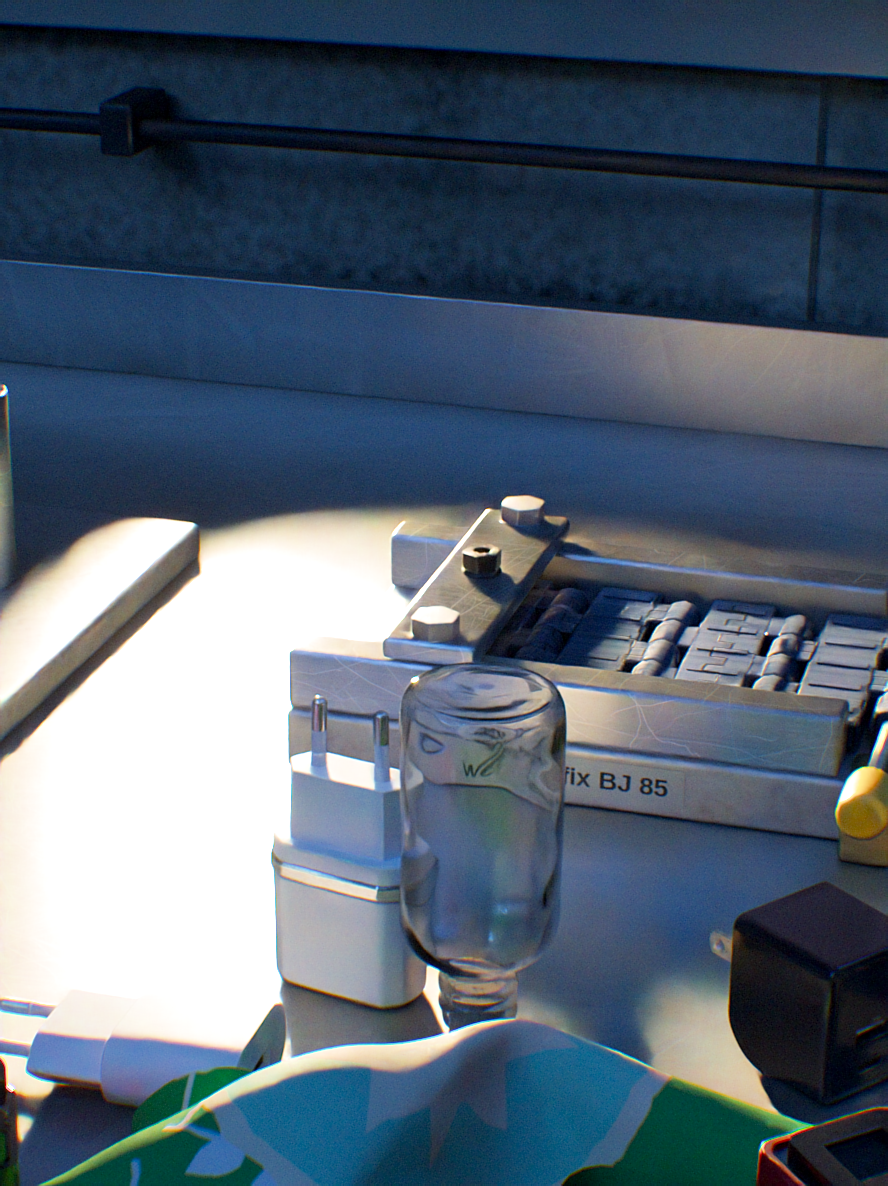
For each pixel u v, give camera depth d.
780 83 1.070
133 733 0.818
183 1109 0.531
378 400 1.144
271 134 1.099
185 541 0.946
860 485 1.048
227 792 0.780
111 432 1.098
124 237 1.180
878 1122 0.457
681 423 1.112
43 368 1.184
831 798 0.749
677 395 1.108
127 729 0.821
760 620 0.833
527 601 0.846
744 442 1.097
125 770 0.793
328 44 1.118
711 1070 0.639
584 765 0.768
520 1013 0.664
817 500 1.030
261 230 1.160
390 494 1.030
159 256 1.178
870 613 0.839
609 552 0.864
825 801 0.750
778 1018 0.627
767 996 0.628
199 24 1.108
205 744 0.812
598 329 1.107
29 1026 0.654
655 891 0.726
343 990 0.665
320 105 1.130
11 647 0.847
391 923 0.652
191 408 1.131
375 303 1.131
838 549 0.979
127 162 1.165
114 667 0.867
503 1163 0.518
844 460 1.077
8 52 1.162
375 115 1.125
